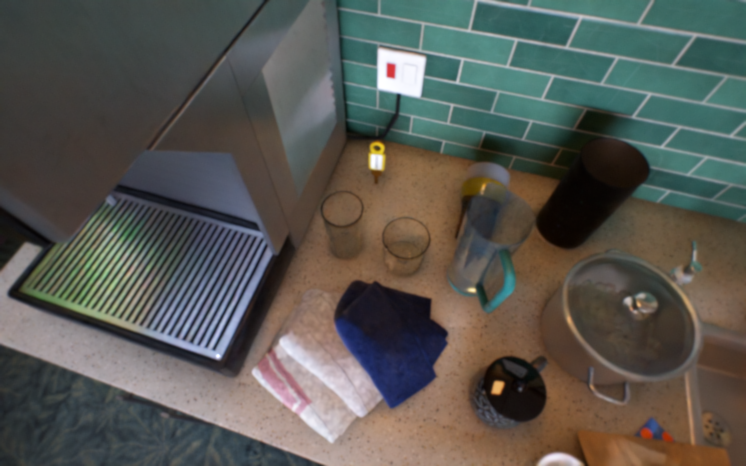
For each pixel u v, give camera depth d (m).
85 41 0.239
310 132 0.648
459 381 0.620
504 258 0.521
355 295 0.657
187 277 0.671
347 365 0.581
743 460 0.677
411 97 0.763
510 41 0.612
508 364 0.526
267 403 0.605
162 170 0.624
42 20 0.213
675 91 0.600
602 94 0.639
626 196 0.593
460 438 0.579
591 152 0.648
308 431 0.585
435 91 0.734
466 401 0.605
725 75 0.559
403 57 0.681
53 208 0.246
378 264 0.727
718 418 0.710
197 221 0.726
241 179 0.469
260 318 0.640
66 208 0.255
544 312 0.655
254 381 0.622
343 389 0.569
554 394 0.610
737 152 0.652
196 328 0.589
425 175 0.836
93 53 0.246
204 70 0.351
